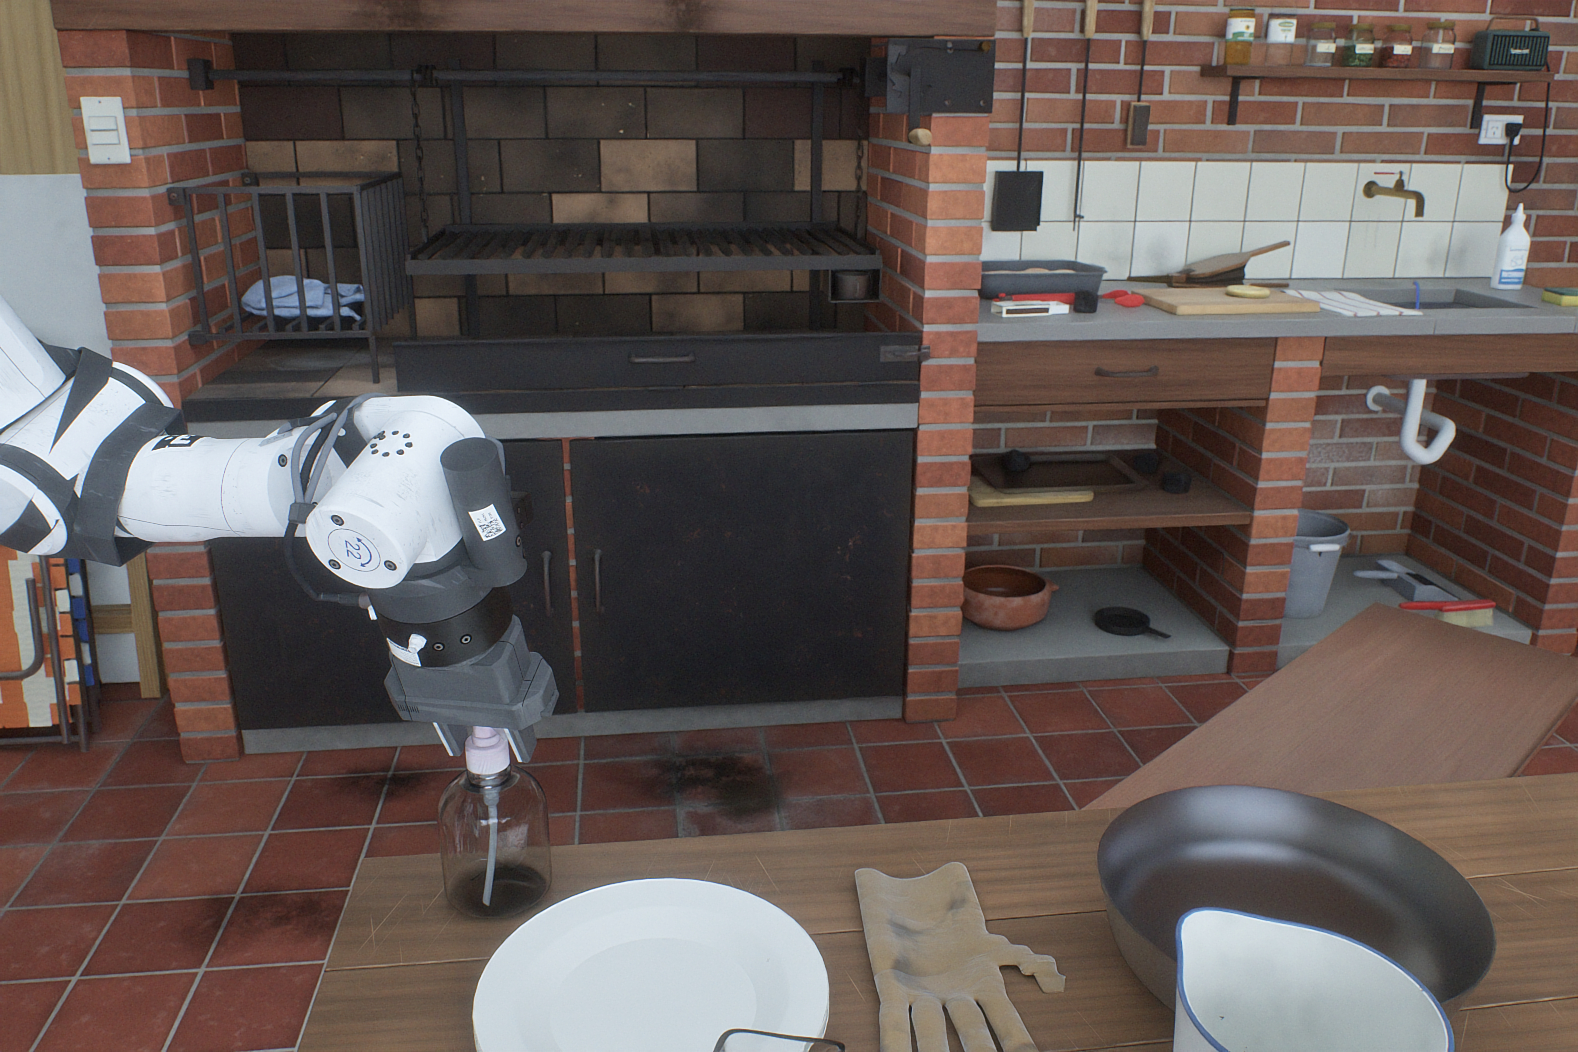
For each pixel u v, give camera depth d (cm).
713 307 302.4
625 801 245.8
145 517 78.6
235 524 77.3
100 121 213.9
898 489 258.8
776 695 271.1
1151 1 296.3
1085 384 270.0
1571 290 293.3
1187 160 315.7
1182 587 326.0
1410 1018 58.4
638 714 270.7
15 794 245.6
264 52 270.6
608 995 83.5
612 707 266.9
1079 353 267.4
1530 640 311.7
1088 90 306.5
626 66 281.5
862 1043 81.5
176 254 232.6
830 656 269.6
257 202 231.8
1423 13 311.5
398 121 278.9
